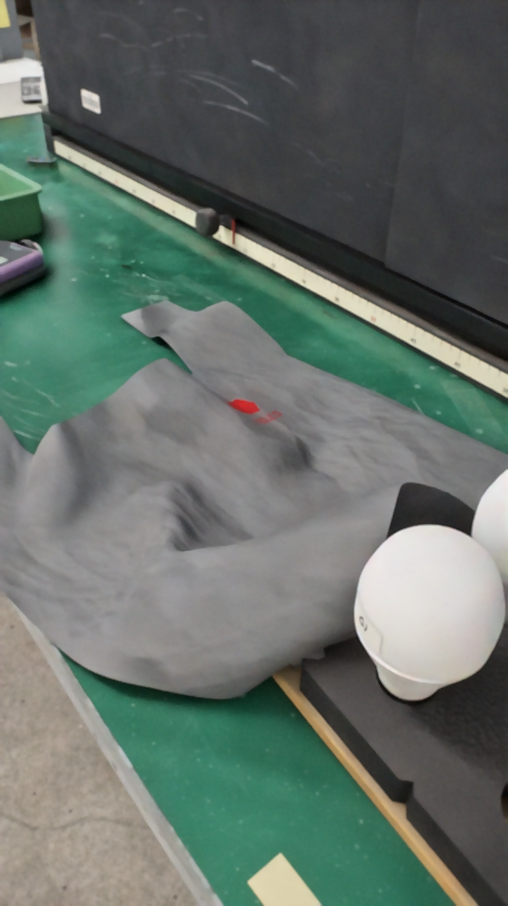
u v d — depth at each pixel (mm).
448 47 466
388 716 300
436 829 267
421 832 279
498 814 267
